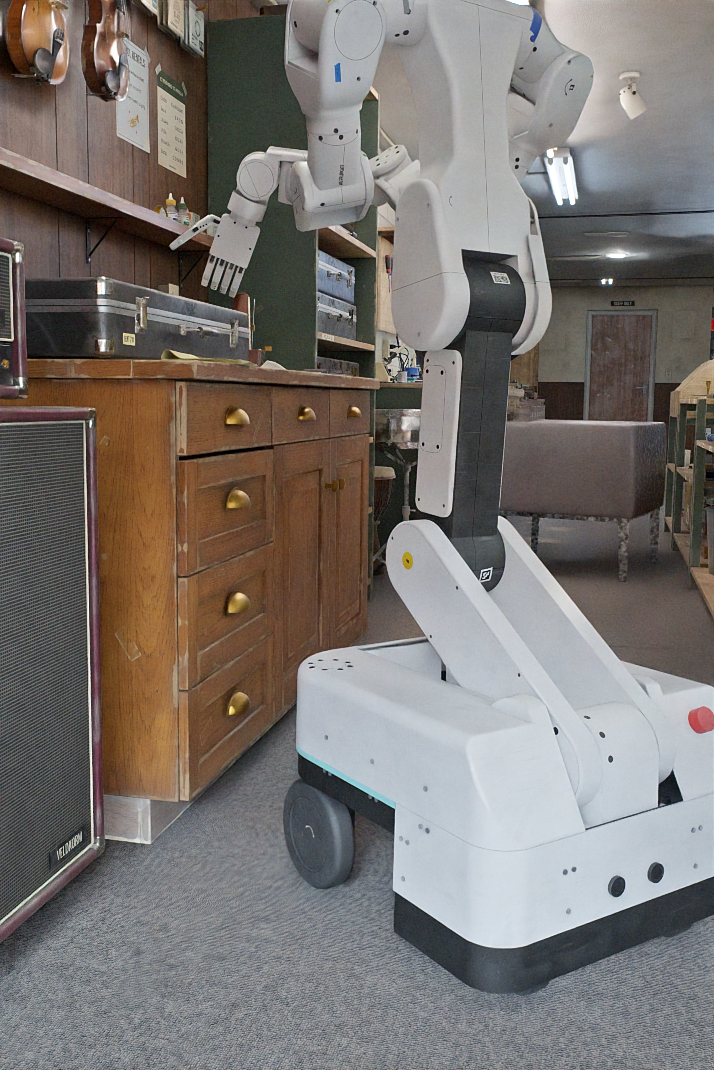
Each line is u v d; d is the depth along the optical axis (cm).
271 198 328.3
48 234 240.7
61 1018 138.9
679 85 453.8
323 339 340.5
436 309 160.6
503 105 167.7
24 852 150.4
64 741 160.4
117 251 274.5
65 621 159.2
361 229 410.3
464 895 138.8
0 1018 138.7
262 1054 131.8
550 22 380.4
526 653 154.4
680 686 164.1
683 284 1371.2
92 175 259.8
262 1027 137.5
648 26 383.2
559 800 141.4
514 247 168.8
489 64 166.2
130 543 185.8
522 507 500.3
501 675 155.0
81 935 160.3
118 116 271.8
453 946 141.9
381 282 575.2
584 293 1408.7
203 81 326.5
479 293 162.8
